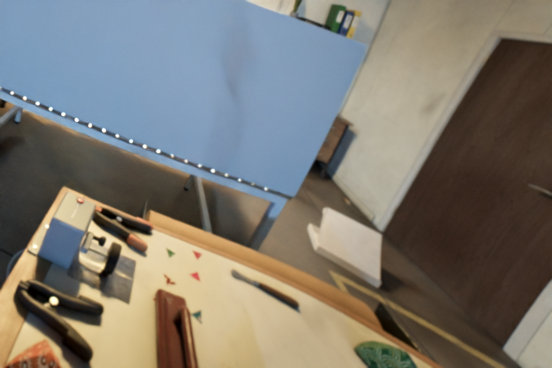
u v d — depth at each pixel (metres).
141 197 2.336
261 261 0.783
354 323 0.647
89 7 1.366
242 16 1.221
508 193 2.050
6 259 1.499
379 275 1.995
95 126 1.406
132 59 1.340
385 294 1.959
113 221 0.746
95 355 0.451
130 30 1.333
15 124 2.864
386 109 3.090
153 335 0.504
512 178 2.055
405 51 3.103
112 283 0.588
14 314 0.478
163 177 2.688
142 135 1.354
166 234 0.773
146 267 0.651
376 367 0.565
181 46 1.288
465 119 2.374
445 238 2.254
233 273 0.678
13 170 2.236
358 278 2.013
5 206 1.869
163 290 0.576
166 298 0.552
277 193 1.236
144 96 1.339
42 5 1.414
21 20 1.442
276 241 2.157
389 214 2.655
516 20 2.305
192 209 2.330
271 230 2.273
